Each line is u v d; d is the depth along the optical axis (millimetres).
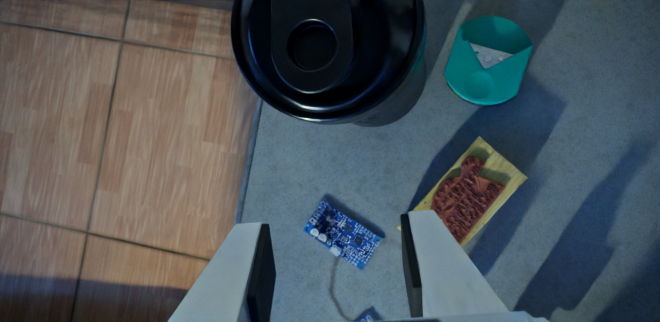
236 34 332
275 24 297
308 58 303
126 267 1336
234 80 1299
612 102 449
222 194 1298
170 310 1314
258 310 149
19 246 1387
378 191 480
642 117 445
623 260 445
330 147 488
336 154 487
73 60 1372
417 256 152
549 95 457
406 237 163
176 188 1318
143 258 1329
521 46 451
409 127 477
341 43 290
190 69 1318
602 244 448
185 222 1312
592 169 450
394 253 477
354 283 482
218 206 1299
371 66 310
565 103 455
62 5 1381
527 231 458
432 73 474
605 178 449
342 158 486
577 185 452
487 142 465
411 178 476
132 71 1344
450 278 142
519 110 461
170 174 1321
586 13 454
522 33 451
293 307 491
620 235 446
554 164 456
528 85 461
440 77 473
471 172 445
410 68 315
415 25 314
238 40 332
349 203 484
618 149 447
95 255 1351
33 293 1377
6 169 1398
